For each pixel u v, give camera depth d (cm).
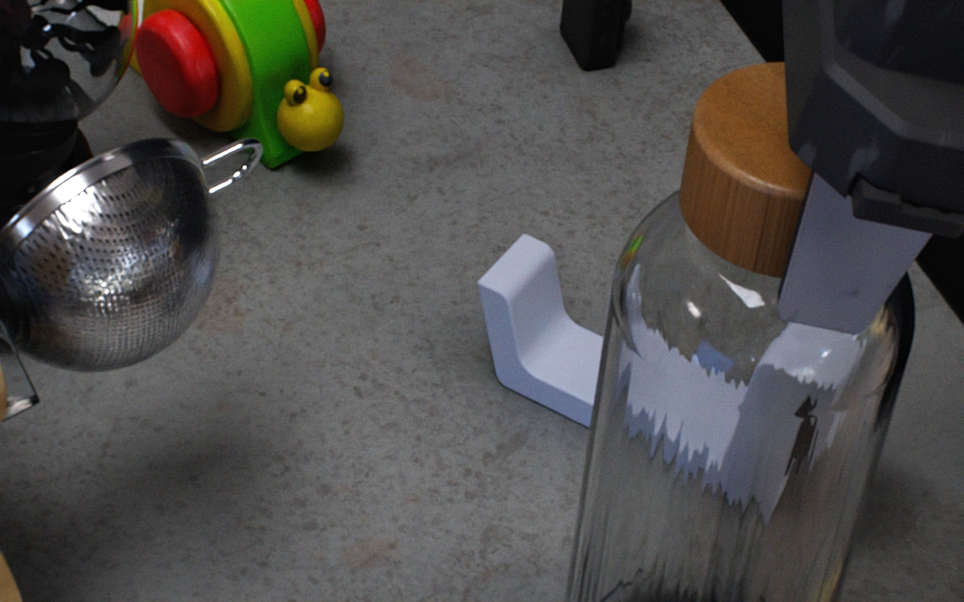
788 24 48.0
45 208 59.2
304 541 69.7
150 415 73.1
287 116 80.2
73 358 61.1
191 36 80.2
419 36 89.3
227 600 67.8
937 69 44.3
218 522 70.0
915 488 73.1
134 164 60.2
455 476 72.1
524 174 83.5
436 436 73.4
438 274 79.1
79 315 59.8
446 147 84.3
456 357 76.1
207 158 64.2
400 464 72.3
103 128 83.7
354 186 82.3
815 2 45.9
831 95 44.3
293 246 79.7
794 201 49.9
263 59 80.2
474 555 69.7
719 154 50.6
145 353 64.0
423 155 83.9
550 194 82.8
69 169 74.4
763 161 50.5
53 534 69.2
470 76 87.7
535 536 70.5
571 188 83.1
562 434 73.8
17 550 68.6
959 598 69.8
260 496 70.9
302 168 82.9
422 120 85.4
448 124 85.4
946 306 79.7
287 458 72.2
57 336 60.3
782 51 101.6
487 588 68.8
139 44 81.9
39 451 71.7
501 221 81.4
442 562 69.4
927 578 70.3
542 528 70.7
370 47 88.6
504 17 90.7
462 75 87.7
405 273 79.0
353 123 85.0
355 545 69.7
